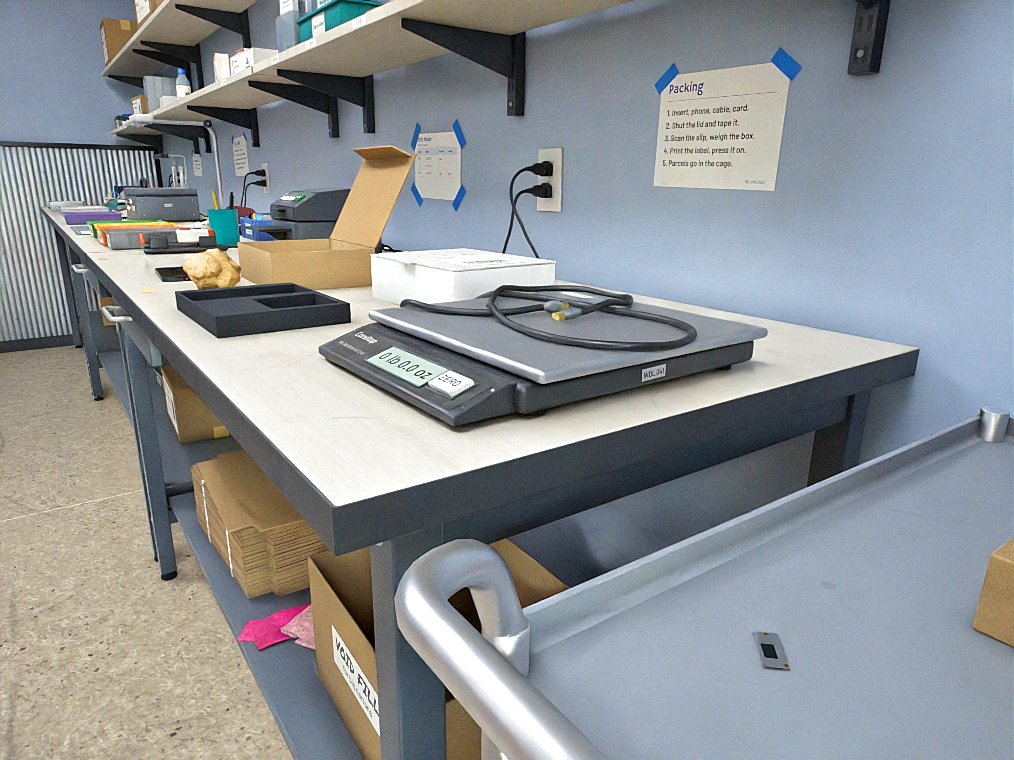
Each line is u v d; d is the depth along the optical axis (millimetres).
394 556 450
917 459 616
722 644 375
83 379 3730
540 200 1298
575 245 1243
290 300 910
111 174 4385
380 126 1807
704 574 442
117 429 2994
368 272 1162
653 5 1015
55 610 1739
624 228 1136
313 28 1434
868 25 752
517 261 953
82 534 2111
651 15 1021
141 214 2718
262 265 1116
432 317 690
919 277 771
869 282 818
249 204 2937
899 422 815
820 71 826
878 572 446
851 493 552
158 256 1579
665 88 1020
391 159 1230
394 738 503
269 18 2371
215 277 1077
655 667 357
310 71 1705
